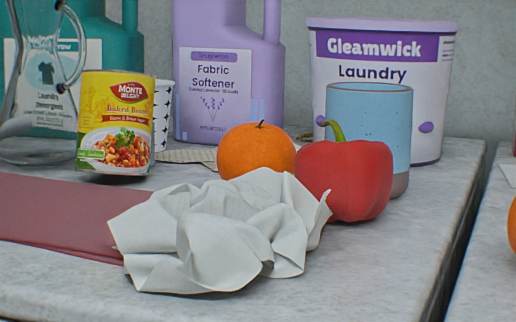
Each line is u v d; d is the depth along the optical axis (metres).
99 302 0.492
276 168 0.742
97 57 1.016
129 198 0.742
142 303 0.491
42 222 0.656
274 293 0.512
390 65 0.871
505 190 0.804
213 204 0.533
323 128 0.933
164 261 0.494
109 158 0.783
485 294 0.511
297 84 1.305
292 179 0.645
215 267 0.503
